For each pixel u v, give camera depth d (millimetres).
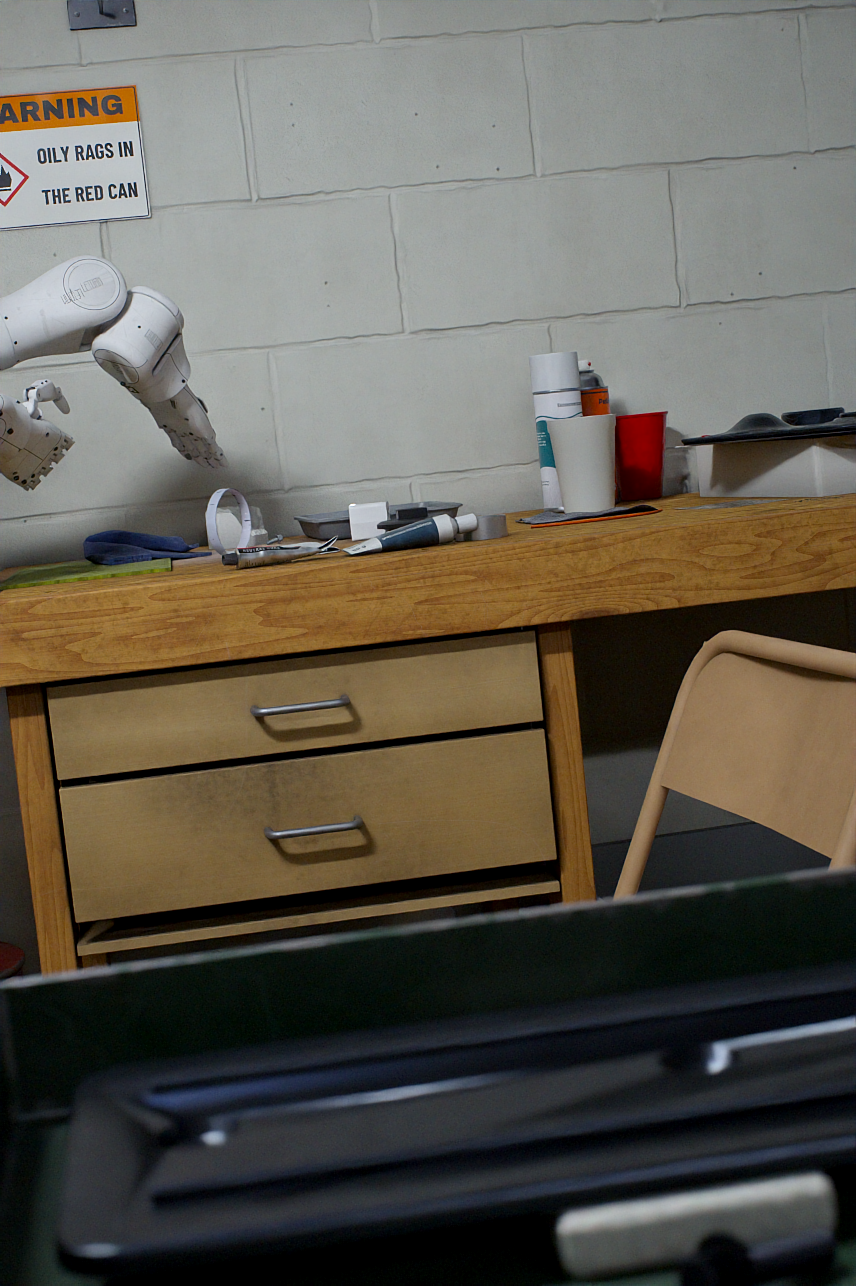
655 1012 500
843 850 1587
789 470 2396
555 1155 416
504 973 549
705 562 2075
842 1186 435
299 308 2717
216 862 2054
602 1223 400
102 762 2027
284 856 2063
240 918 2108
